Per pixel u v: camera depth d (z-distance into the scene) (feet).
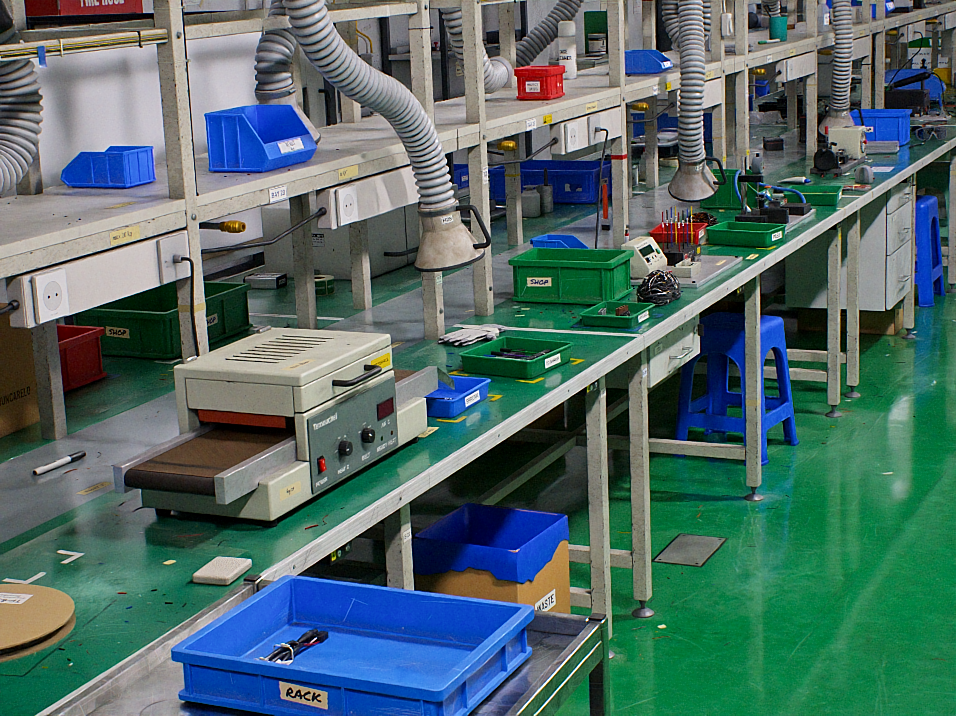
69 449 11.789
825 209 20.449
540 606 13.789
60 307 10.032
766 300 25.790
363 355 10.762
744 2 21.821
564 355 13.495
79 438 12.051
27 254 9.807
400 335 14.811
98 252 10.478
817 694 13.726
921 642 14.632
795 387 22.980
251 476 9.807
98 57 16.298
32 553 9.730
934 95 33.119
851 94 34.448
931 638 14.705
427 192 13.376
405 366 13.691
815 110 25.246
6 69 10.456
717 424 19.832
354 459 10.694
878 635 14.816
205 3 29.315
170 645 8.188
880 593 15.748
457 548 13.577
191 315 11.077
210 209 11.424
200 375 10.396
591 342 14.225
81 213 10.713
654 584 16.212
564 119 16.773
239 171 12.375
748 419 18.298
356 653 8.079
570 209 21.315
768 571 16.412
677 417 20.129
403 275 17.502
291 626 8.438
